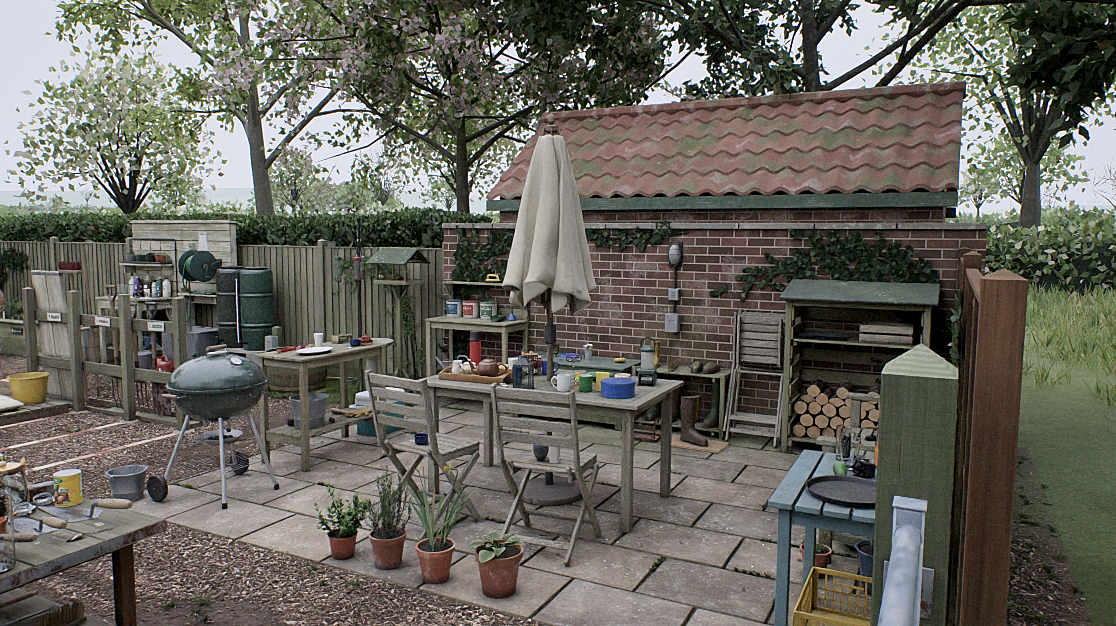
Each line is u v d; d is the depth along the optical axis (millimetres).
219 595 3512
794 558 3936
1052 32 6409
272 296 8657
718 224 6427
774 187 6499
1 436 6197
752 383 6436
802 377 6222
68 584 3610
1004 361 1418
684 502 4749
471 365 4804
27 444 5935
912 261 5798
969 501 1465
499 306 7525
